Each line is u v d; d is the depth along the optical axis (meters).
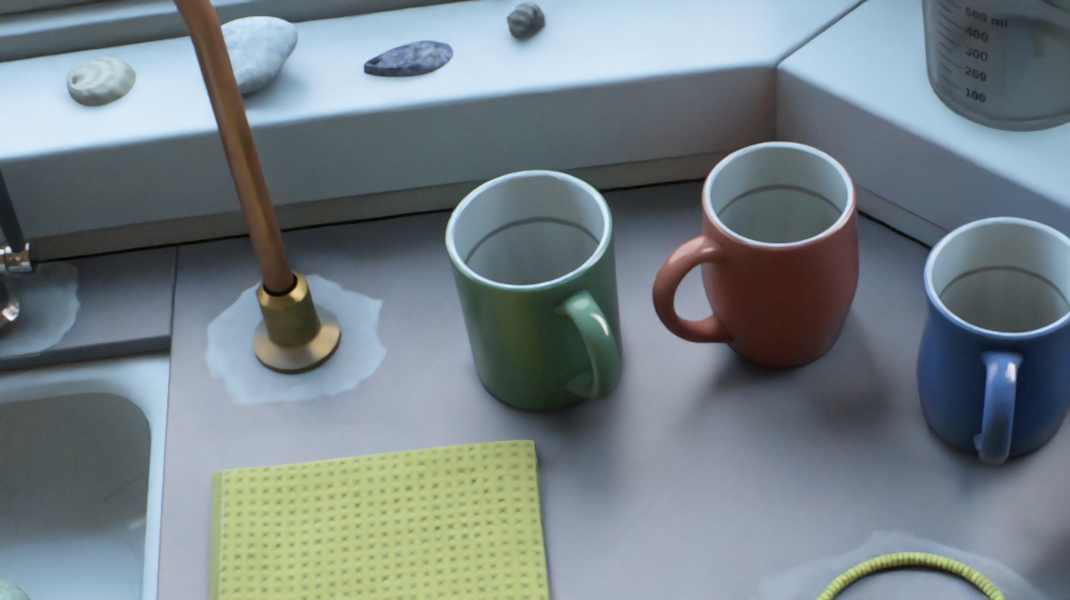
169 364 1.041
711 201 0.968
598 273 0.937
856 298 1.038
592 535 0.947
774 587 0.926
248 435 0.992
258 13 1.065
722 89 1.044
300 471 0.963
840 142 1.045
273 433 0.992
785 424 0.986
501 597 0.916
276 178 1.049
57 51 1.063
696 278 1.050
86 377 1.041
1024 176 0.976
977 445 0.945
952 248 0.938
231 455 0.984
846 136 1.039
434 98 1.026
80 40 1.060
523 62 1.040
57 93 1.039
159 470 0.997
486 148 1.054
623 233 1.073
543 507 0.959
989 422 0.892
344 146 1.038
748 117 1.063
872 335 1.022
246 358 1.025
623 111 1.047
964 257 0.948
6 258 1.014
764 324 0.970
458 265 0.930
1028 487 0.958
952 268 0.947
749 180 0.990
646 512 0.955
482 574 0.924
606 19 1.060
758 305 0.961
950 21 0.951
